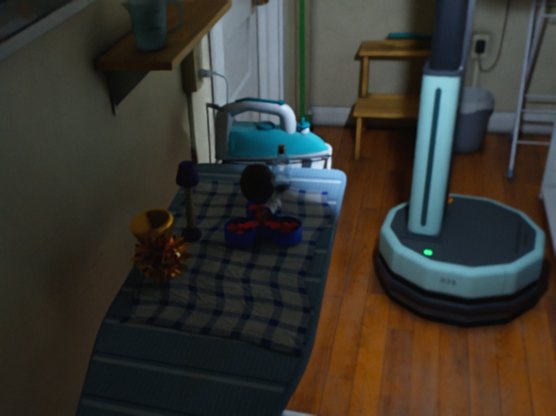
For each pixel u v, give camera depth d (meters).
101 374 1.061
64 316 1.232
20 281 1.078
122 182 1.424
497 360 2.148
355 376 2.164
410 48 3.263
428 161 2.200
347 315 2.417
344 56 3.581
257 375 1.018
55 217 1.166
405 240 2.349
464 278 2.177
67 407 1.279
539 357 2.138
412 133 3.585
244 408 0.966
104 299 1.393
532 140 3.358
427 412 2.007
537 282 2.289
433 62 2.058
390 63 3.512
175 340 1.107
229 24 2.396
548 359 2.126
